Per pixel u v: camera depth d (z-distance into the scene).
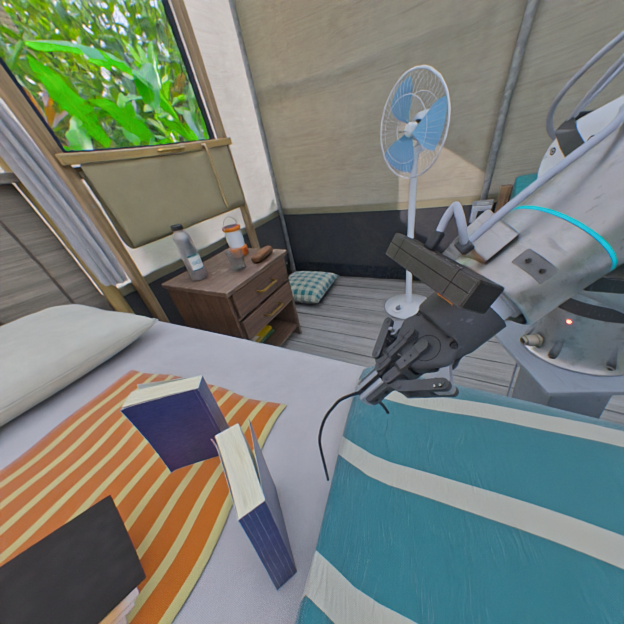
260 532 0.324
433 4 1.383
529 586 0.366
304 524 0.440
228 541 0.442
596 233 0.252
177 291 1.328
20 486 0.588
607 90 1.315
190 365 0.797
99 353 0.807
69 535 0.426
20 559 0.410
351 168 1.856
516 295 0.267
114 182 1.212
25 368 0.717
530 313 0.274
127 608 0.381
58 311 0.923
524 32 1.284
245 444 0.361
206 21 1.614
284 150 1.997
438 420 0.535
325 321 1.856
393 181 1.786
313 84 1.720
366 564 0.385
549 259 0.259
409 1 1.409
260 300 1.357
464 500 0.433
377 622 0.354
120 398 0.731
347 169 1.871
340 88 1.666
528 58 1.341
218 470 0.527
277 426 0.584
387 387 0.333
